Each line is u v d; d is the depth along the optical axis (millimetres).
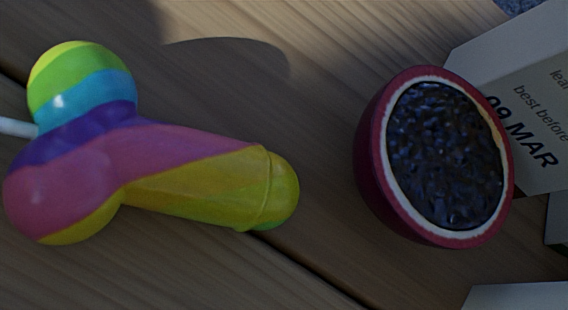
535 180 233
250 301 179
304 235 195
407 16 246
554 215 256
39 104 140
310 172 202
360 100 221
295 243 192
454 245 186
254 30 204
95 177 136
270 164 163
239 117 193
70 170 133
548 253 255
